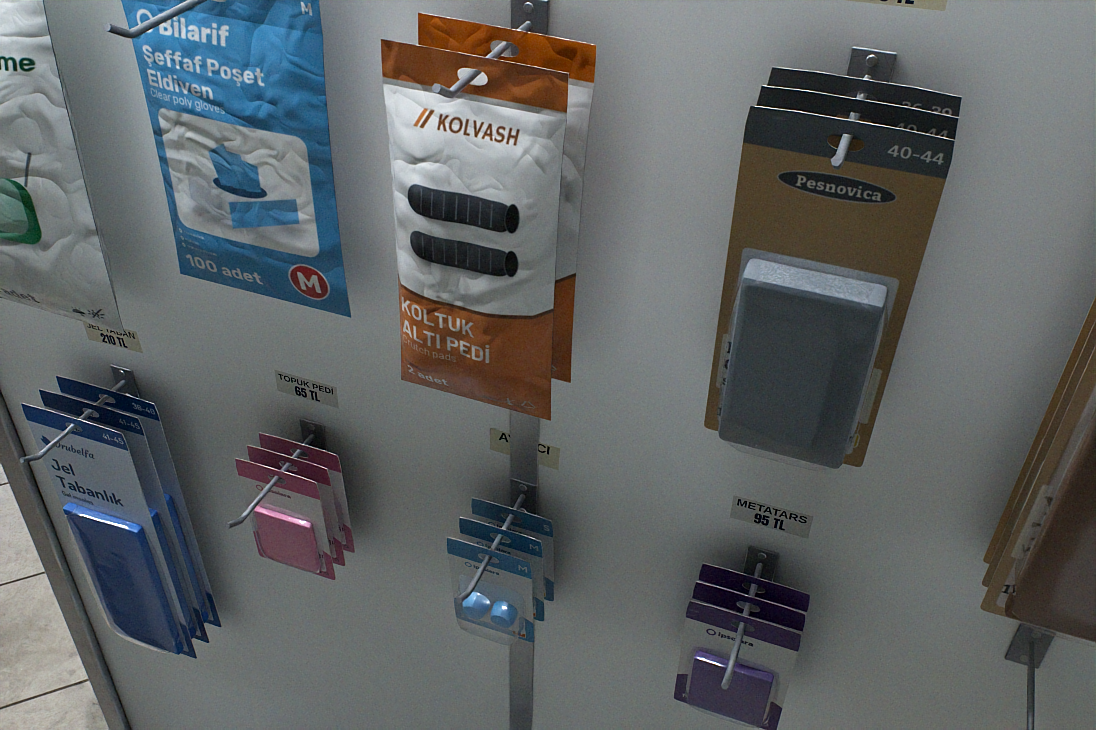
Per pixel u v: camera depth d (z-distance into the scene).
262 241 0.767
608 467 0.834
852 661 0.863
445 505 0.934
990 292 0.634
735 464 0.785
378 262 0.795
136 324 0.941
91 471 0.978
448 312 0.653
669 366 0.754
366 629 1.097
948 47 0.562
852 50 0.579
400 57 0.586
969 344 0.659
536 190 0.591
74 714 2.016
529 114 0.576
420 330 0.672
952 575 0.772
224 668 1.257
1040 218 0.598
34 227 0.799
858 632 0.841
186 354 0.940
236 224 0.766
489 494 0.904
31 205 0.786
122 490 0.979
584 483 0.854
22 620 2.183
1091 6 0.527
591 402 0.800
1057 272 0.612
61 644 2.139
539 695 1.054
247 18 0.672
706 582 0.834
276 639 1.174
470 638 1.039
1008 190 0.595
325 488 0.912
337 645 1.136
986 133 0.581
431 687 1.117
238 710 1.307
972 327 0.652
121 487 0.976
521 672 1.039
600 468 0.838
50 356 1.016
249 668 1.235
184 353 0.941
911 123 0.534
